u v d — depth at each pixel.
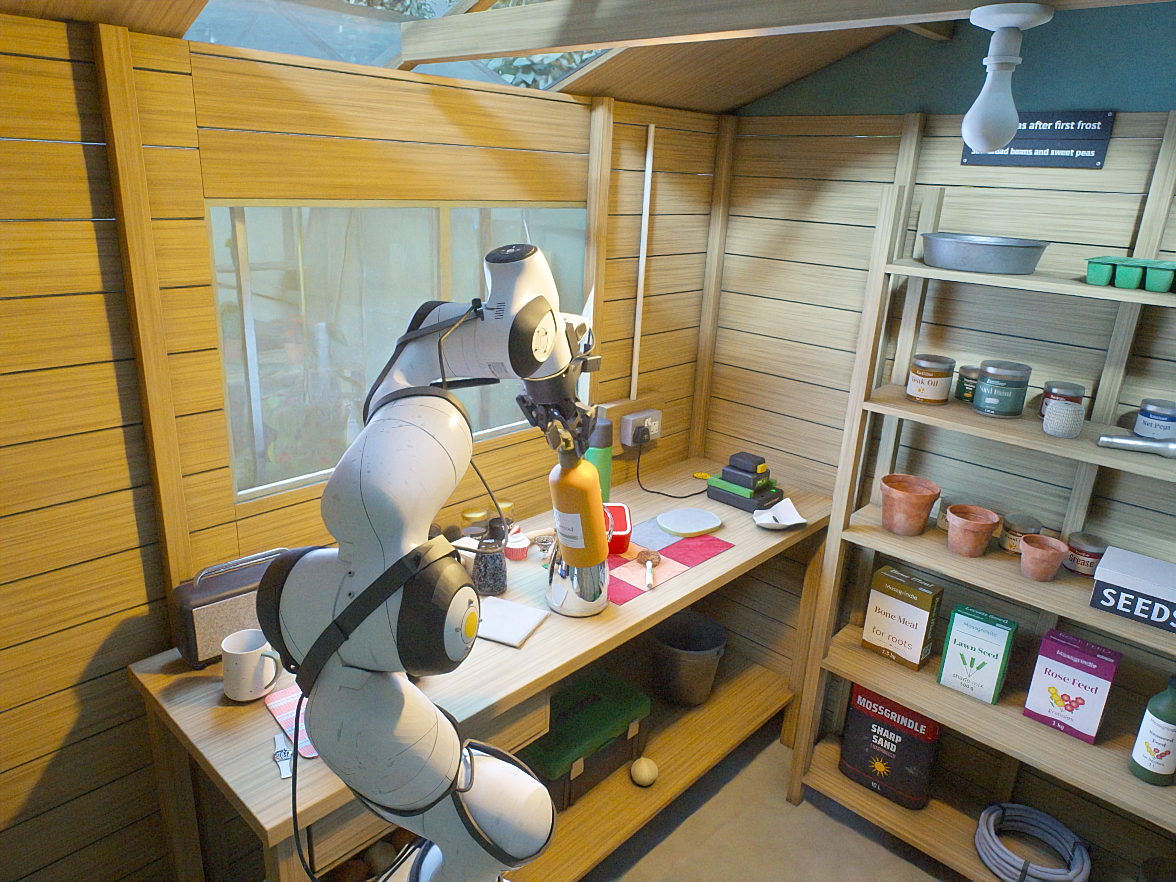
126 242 1.341
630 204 2.285
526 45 1.377
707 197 2.540
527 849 0.890
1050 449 1.753
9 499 1.346
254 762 1.284
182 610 1.447
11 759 1.451
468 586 0.749
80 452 1.407
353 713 0.726
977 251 1.796
